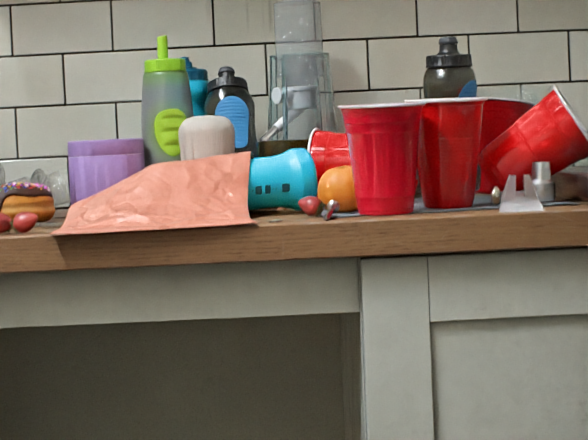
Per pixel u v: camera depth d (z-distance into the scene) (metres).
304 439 1.950
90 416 1.948
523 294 1.377
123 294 1.395
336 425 1.950
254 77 1.935
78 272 1.394
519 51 1.934
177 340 1.943
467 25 1.932
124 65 1.934
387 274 1.375
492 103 1.674
